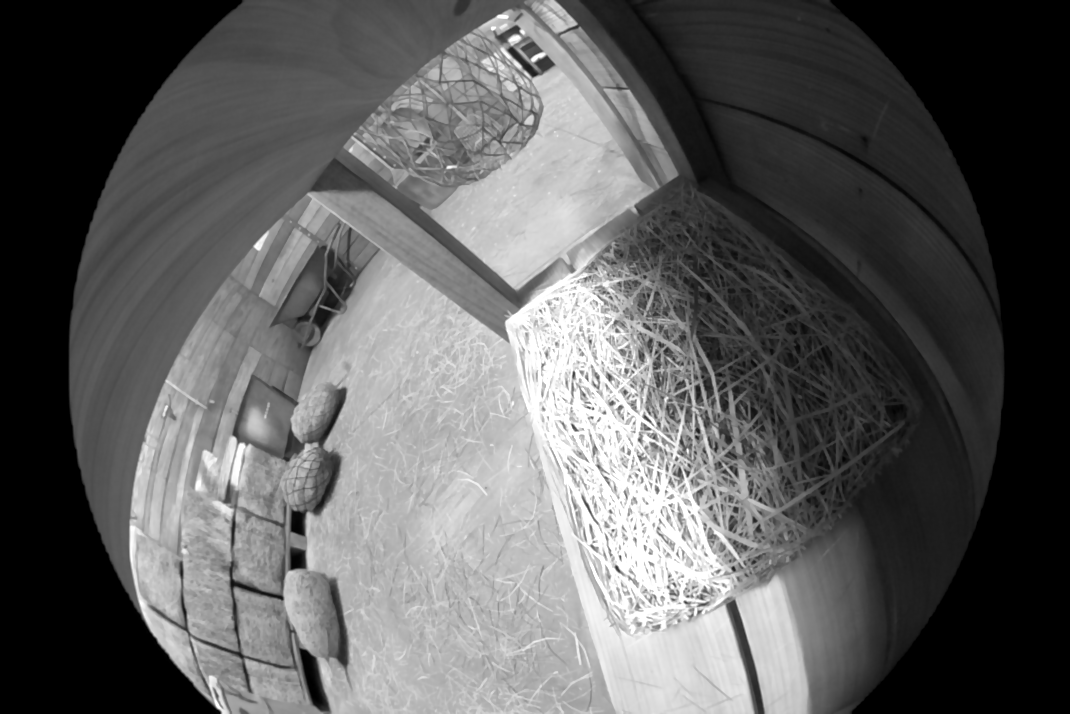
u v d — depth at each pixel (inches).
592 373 14.26
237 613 28.19
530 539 26.15
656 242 15.22
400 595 31.60
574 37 17.55
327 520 52.08
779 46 4.56
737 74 8.60
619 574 9.07
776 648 5.78
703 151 16.66
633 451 11.18
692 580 7.73
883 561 4.62
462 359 44.25
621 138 31.17
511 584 24.82
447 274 20.27
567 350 15.33
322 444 69.30
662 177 32.29
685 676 7.28
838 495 6.11
